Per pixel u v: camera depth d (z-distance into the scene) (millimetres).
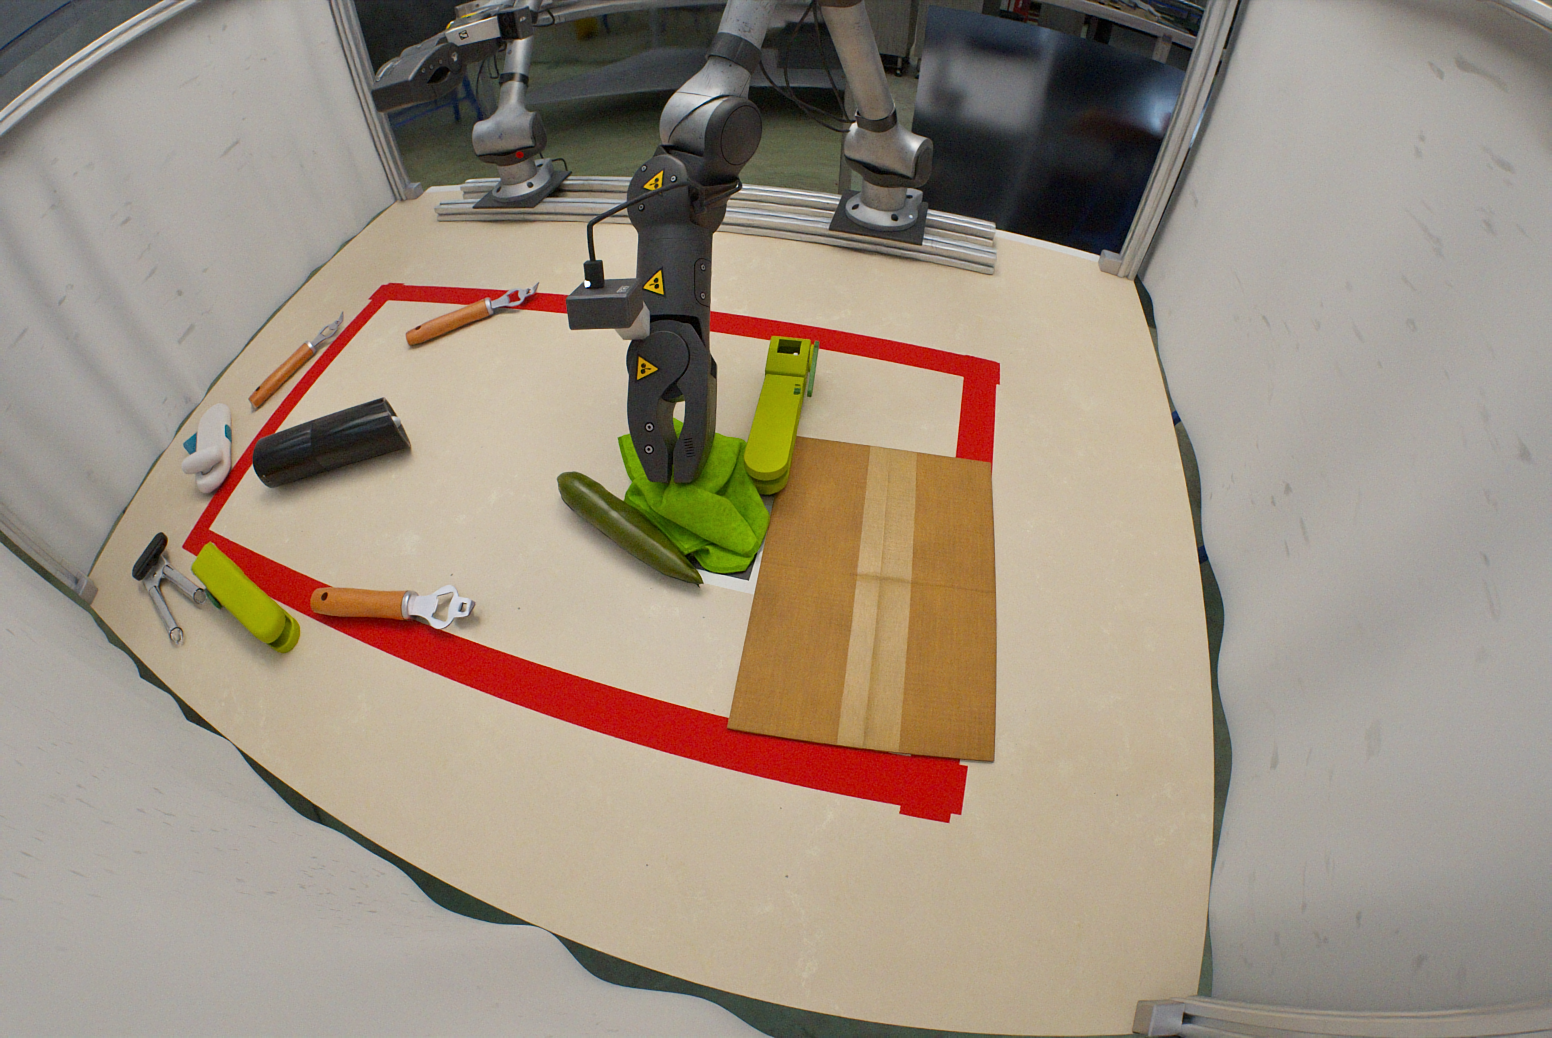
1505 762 136
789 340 617
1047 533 549
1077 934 348
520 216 876
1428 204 226
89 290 409
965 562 526
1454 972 112
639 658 476
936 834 399
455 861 371
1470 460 205
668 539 513
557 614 495
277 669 444
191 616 464
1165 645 481
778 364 605
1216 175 564
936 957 346
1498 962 87
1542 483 147
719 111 417
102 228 395
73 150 295
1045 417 635
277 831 271
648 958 343
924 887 376
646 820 402
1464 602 203
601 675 466
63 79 213
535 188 861
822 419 625
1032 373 676
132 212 440
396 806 389
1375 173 286
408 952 196
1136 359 703
